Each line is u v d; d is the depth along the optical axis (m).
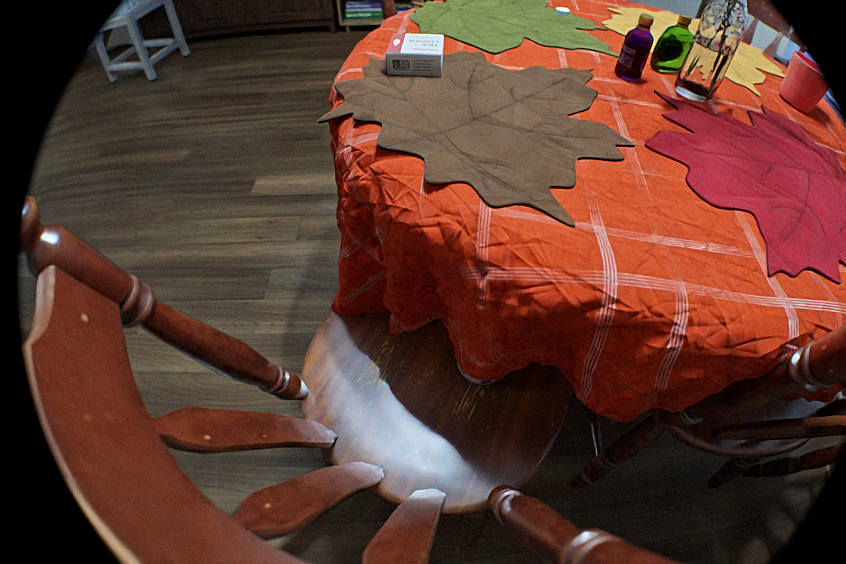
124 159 1.657
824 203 0.440
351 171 0.485
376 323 0.690
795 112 0.611
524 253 0.362
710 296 0.334
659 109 0.557
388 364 0.645
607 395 0.402
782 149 0.511
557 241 0.362
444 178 0.406
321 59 2.295
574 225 0.377
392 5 1.125
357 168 0.469
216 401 1.001
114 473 0.171
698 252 0.376
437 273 0.466
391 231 0.445
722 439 0.560
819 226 0.410
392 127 0.465
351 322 0.685
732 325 0.322
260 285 1.240
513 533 0.335
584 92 0.566
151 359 1.062
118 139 1.765
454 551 0.818
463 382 0.632
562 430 0.992
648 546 0.822
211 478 0.881
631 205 0.415
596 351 0.381
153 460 0.213
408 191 0.416
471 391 0.622
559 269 0.352
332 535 0.826
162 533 0.156
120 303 0.287
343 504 0.868
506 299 0.375
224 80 2.130
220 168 1.609
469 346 0.450
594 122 0.512
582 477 0.848
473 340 0.441
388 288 0.514
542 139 0.479
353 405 0.596
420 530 0.297
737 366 0.333
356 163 0.472
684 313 0.328
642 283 0.339
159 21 2.275
